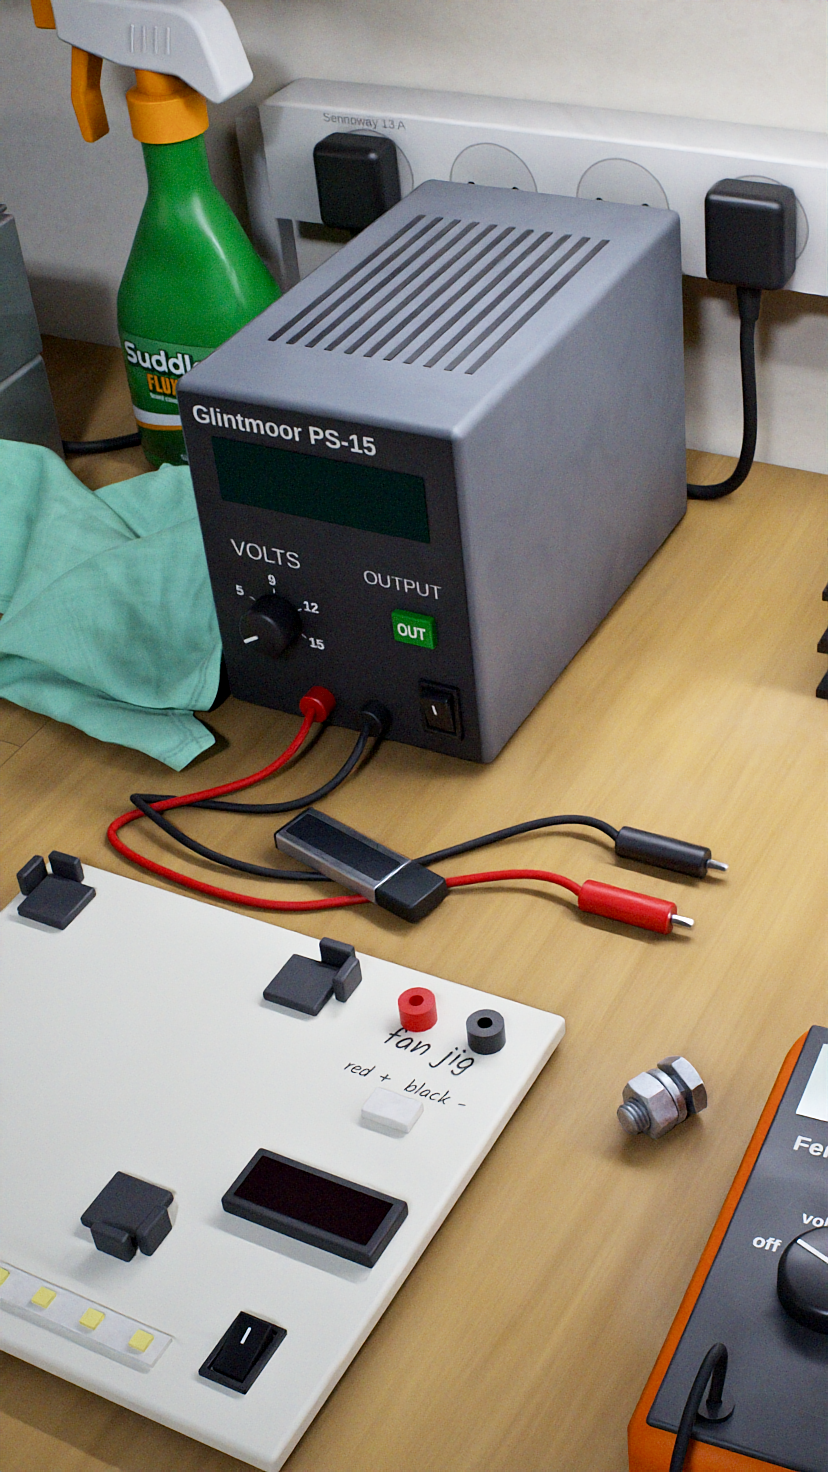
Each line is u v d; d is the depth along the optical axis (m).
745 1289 0.512
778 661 0.783
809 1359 0.494
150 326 0.888
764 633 0.798
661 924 0.662
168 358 0.892
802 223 0.788
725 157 0.787
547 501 0.730
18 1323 0.551
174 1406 0.525
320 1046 0.626
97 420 0.992
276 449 0.697
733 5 0.786
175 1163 0.593
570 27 0.827
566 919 0.679
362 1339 0.543
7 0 0.961
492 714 0.729
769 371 0.877
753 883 0.684
